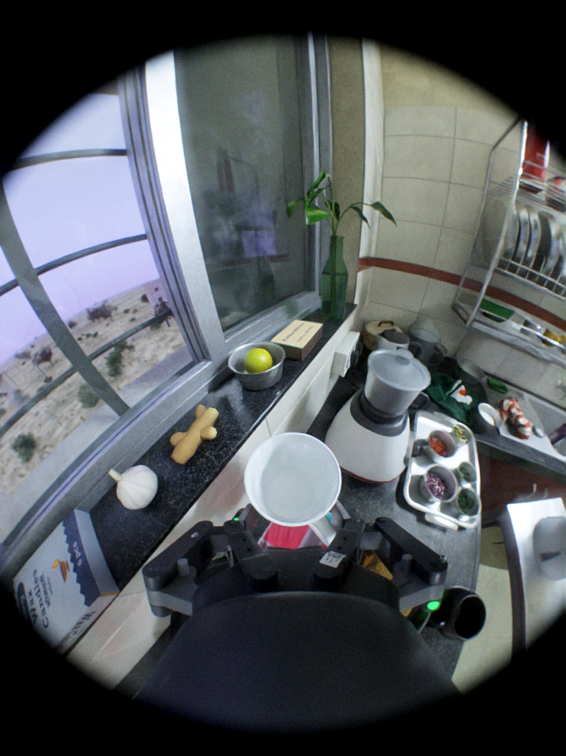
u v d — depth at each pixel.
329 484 0.156
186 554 0.056
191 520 0.156
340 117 0.166
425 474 0.331
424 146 0.251
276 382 0.247
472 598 0.114
